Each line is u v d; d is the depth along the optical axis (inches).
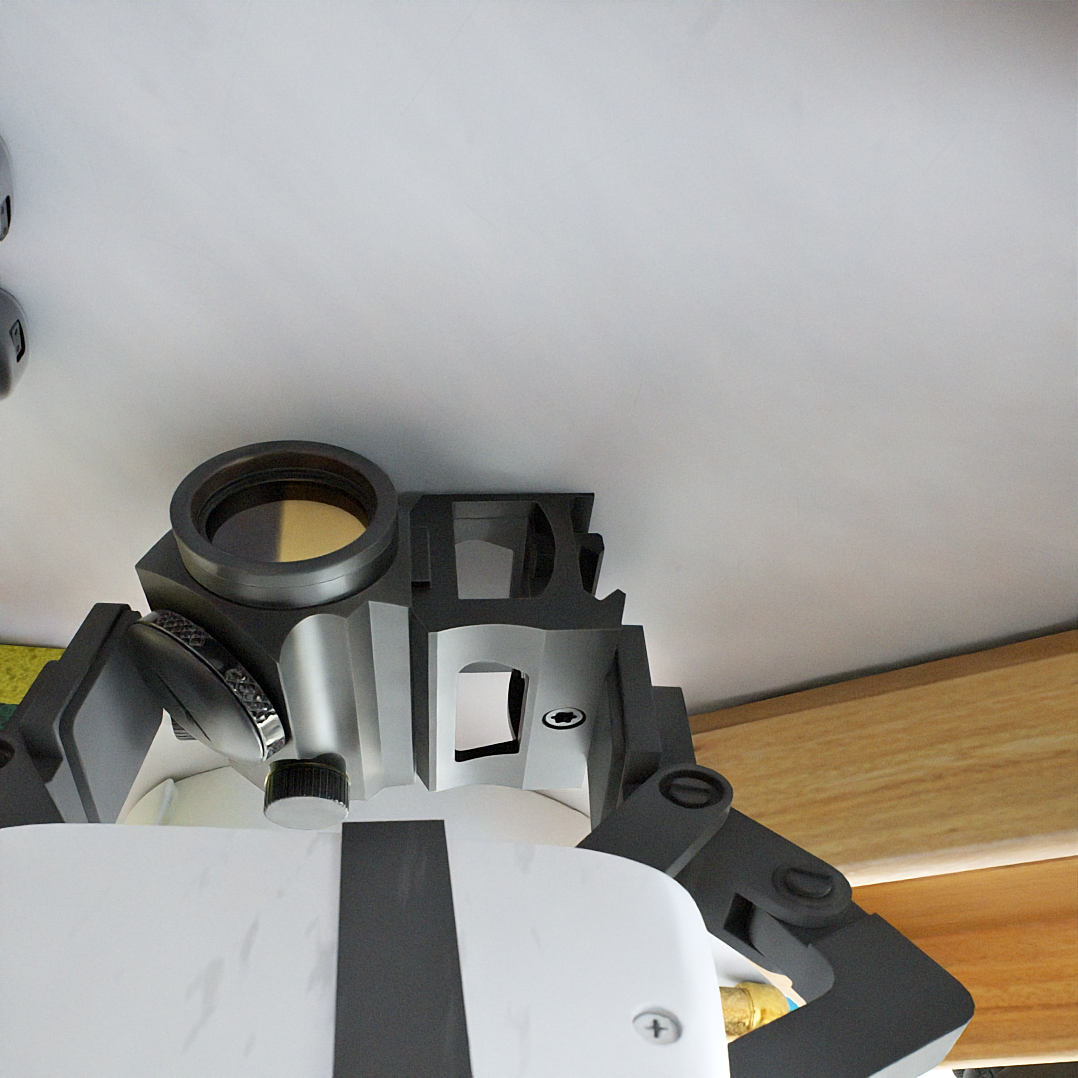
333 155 5.45
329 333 6.38
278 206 5.70
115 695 7.16
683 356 6.35
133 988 4.48
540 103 5.16
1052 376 6.31
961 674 8.32
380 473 6.58
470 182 5.52
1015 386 6.38
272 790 7.44
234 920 4.83
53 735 6.40
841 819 8.06
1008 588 7.92
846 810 8.08
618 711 6.67
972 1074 14.88
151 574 6.68
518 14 4.83
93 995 4.45
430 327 6.29
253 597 6.20
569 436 6.94
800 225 5.61
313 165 5.50
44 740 6.44
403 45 4.98
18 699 8.99
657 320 6.15
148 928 4.78
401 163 5.46
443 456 7.16
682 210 5.58
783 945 5.84
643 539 7.73
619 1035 4.43
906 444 6.82
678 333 6.22
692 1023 4.54
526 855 5.34
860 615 8.30
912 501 7.24
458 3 4.81
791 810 8.32
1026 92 4.98
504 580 8.22
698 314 6.10
